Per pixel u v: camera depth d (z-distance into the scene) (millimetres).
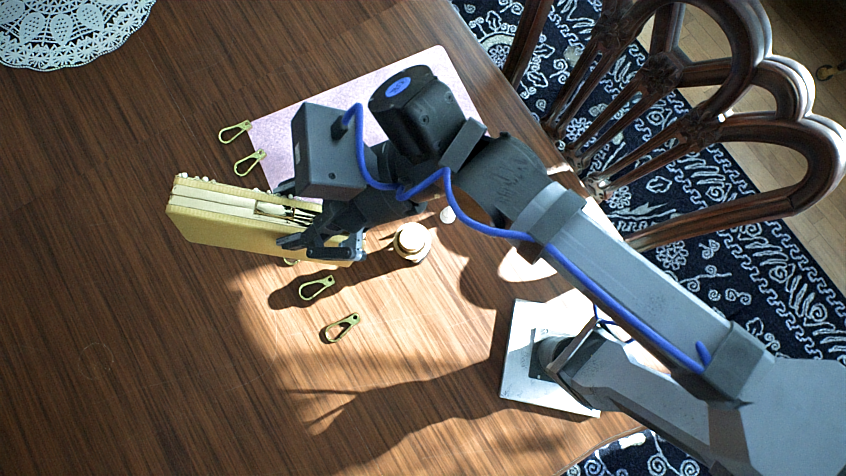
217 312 694
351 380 673
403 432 657
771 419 243
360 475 646
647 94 684
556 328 672
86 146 750
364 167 320
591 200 727
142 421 662
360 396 668
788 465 237
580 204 292
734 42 557
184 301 697
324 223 430
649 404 412
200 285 702
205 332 688
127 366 678
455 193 323
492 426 659
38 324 691
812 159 531
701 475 1354
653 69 652
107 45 788
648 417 408
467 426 659
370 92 764
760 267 1480
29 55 785
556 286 699
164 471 648
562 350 579
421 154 362
